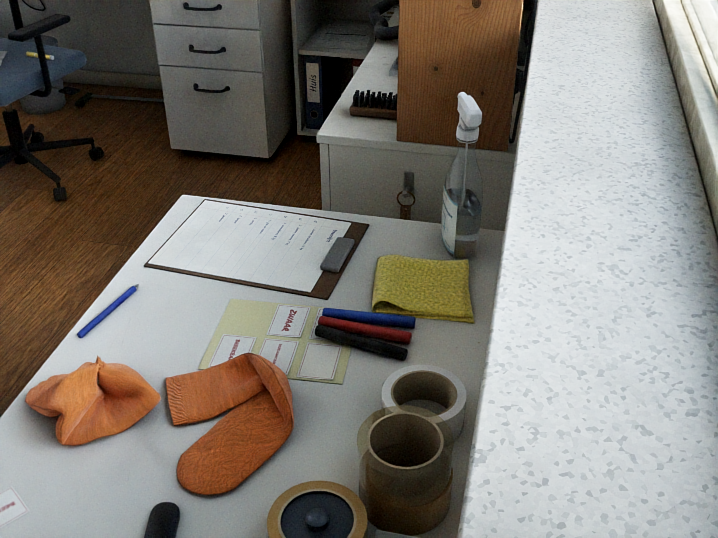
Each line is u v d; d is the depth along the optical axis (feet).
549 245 2.457
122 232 9.105
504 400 1.902
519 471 1.722
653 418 1.849
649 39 4.046
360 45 10.267
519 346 2.065
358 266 4.219
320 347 3.671
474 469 1.728
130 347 3.680
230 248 4.338
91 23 12.242
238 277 4.114
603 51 3.891
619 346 2.063
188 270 4.172
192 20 9.447
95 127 11.451
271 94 10.058
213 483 2.982
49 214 9.443
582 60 3.785
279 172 10.286
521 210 2.631
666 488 1.679
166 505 2.894
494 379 1.963
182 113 10.198
